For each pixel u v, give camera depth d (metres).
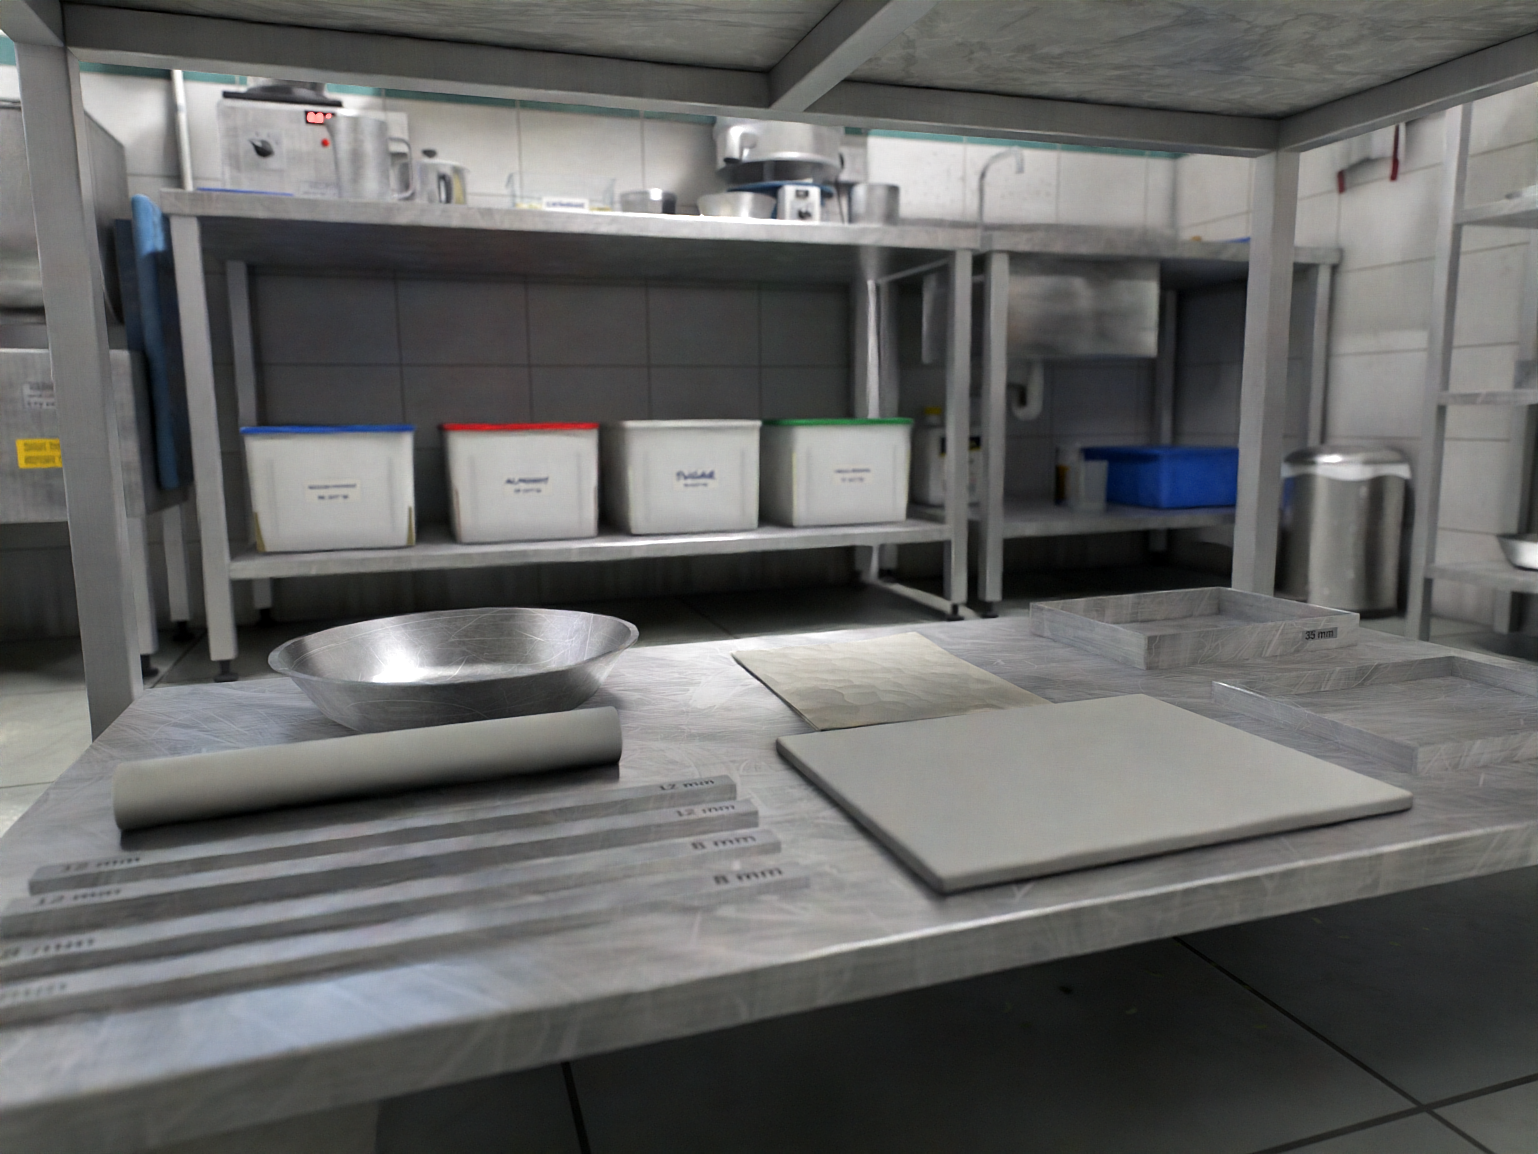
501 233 1.992
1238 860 0.601
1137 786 0.687
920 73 1.108
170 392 2.015
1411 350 2.414
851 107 1.131
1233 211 2.902
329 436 2.005
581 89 1.040
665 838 0.637
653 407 2.704
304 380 2.435
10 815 1.290
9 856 0.629
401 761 0.708
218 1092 0.424
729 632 2.306
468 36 0.986
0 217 1.839
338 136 1.887
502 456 2.112
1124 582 2.910
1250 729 0.845
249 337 2.340
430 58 0.993
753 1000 0.497
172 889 0.554
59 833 0.663
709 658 1.111
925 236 2.217
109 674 0.975
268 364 2.407
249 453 1.973
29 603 2.320
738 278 2.690
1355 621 1.130
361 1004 0.465
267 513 1.994
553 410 2.624
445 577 2.594
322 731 0.869
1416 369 2.405
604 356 2.647
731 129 2.291
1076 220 3.025
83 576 0.958
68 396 0.936
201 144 2.309
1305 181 2.668
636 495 2.217
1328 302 2.599
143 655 1.967
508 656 1.060
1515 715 0.877
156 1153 0.693
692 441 2.234
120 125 2.258
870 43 0.906
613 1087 0.752
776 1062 0.779
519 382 2.589
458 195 2.311
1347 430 2.589
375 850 0.600
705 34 0.987
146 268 1.955
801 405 2.832
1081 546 3.177
